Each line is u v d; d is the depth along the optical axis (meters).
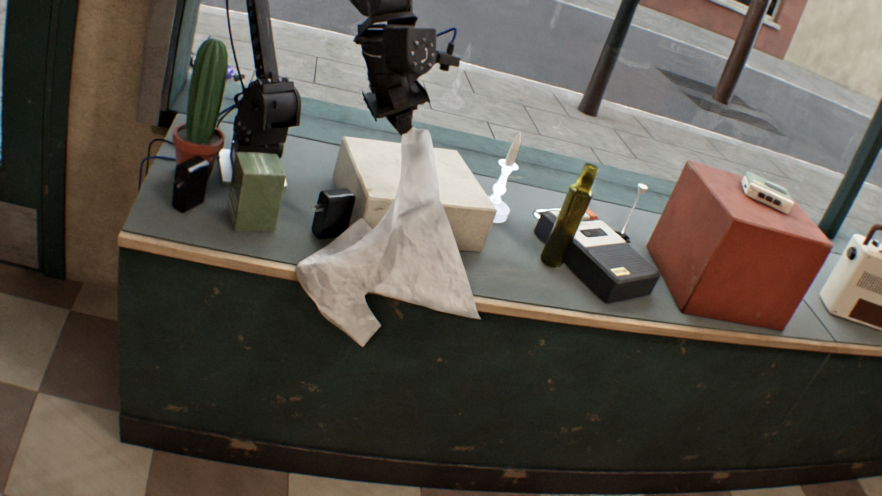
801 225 1.391
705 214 1.393
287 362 1.259
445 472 1.473
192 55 3.114
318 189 1.398
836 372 1.552
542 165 1.862
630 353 1.374
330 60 3.754
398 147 1.441
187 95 1.590
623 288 1.343
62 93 1.417
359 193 1.270
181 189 1.156
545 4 7.390
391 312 1.231
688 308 1.393
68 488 1.157
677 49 7.734
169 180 1.253
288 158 1.472
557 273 1.395
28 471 1.145
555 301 1.303
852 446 1.774
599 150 3.790
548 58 5.251
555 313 1.273
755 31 5.636
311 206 1.334
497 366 1.335
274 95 1.261
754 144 5.108
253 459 1.377
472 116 3.640
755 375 1.487
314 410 1.332
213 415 1.308
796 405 1.587
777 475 1.741
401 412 1.365
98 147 1.510
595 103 4.260
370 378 1.306
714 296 1.384
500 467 1.497
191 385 1.261
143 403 1.271
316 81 3.425
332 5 4.773
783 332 1.458
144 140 1.522
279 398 1.304
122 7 1.360
